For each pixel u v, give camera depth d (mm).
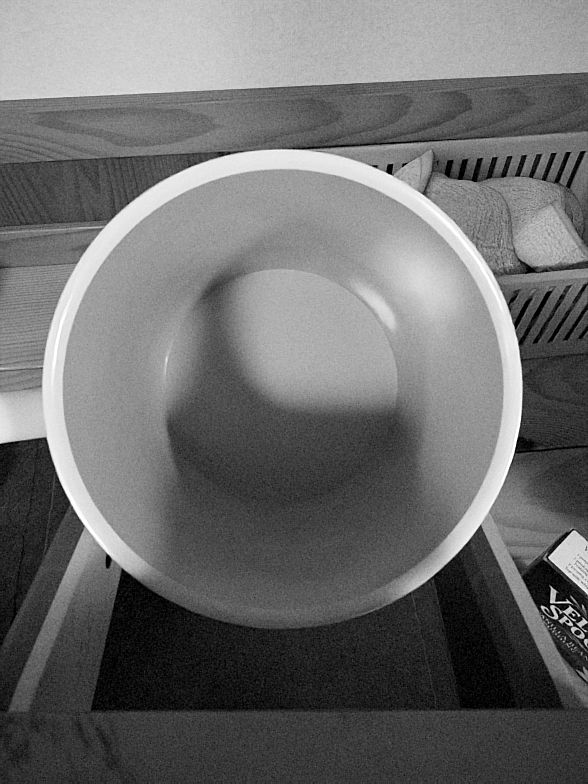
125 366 156
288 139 572
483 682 113
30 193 603
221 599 121
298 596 126
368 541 145
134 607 477
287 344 205
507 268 543
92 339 128
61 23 488
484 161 596
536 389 592
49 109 526
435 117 570
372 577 126
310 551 152
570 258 536
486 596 116
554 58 555
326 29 513
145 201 116
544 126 590
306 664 458
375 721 81
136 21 492
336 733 79
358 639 468
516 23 525
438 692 450
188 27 500
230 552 146
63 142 551
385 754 77
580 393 591
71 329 118
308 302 204
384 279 167
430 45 533
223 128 556
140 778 74
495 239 534
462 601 126
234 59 525
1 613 473
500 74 562
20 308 632
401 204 119
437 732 80
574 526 522
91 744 77
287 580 134
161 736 78
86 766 75
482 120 578
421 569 120
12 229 627
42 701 97
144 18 491
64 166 583
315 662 459
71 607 111
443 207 537
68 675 110
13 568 491
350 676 454
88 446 126
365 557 136
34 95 532
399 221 126
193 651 461
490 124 582
